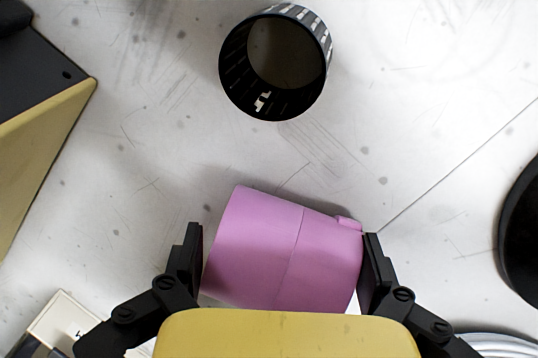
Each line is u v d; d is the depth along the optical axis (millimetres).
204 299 315
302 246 216
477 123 221
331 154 246
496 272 259
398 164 241
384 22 209
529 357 248
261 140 250
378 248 216
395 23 208
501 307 270
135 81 248
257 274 213
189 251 204
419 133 230
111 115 261
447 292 273
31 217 315
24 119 186
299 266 213
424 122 227
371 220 260
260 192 240
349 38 216
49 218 311
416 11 203
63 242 319
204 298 314
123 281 324
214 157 261
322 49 176
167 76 243
